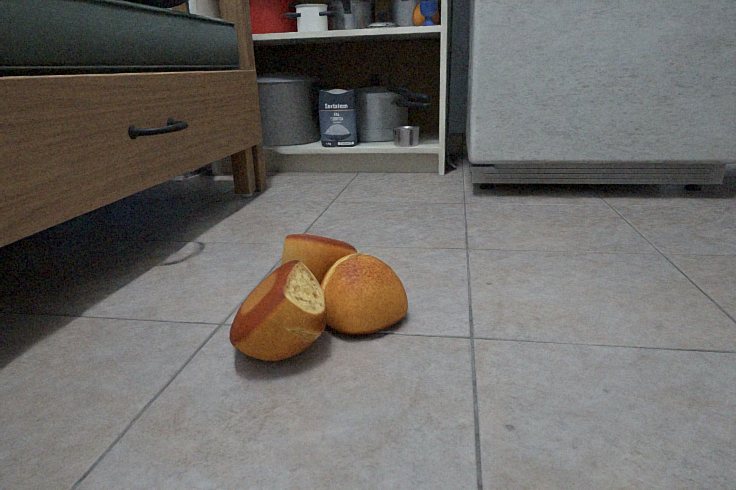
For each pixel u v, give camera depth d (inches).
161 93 33.25
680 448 16.44
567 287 28.39
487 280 29.67
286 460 16.51
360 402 19.25
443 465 16.09
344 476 15.79
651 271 30.14
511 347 22.60
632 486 15.04
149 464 16.54
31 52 24.40
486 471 15.78
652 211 41.90
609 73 42.13
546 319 24.95
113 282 31.22
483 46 43.08
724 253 32.49
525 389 19.67
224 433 17.84
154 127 32.57
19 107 22.46
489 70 43.60
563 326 24.24
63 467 16.54
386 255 34.15
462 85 68.42
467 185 53.03
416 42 67.44
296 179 58.80
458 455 16.48
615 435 17.10
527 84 43.45
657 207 42.98
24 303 28.79
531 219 40.86
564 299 26.98
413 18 58.24
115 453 17.07
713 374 20.20
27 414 19.21
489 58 43.30
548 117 44.02
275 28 60.48
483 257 33.21
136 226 42.63
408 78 69.07
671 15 40.08
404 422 18.09
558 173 48.27
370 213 44.10
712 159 42.94
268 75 61.54
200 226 42.02
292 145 63.21
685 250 33.21
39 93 23.52
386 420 18.23
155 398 20.00
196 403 19.52
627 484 15.12
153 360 22.55
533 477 15.49
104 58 29.48
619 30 41.01
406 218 42.30
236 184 50.22
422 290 28.65
